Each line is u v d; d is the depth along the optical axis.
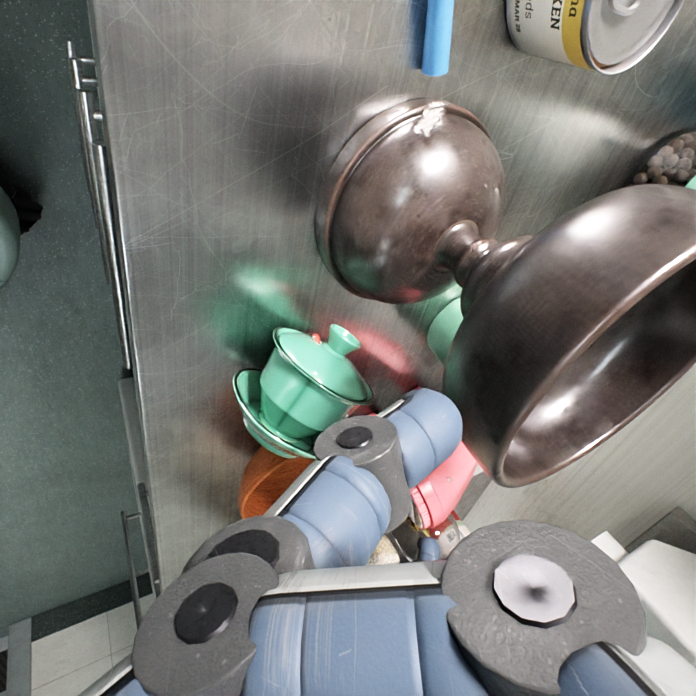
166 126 0.200
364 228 0.247
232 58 0.196
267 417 0.289
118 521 1.841
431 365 0.457
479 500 0.900
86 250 1.084
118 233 0.232
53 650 1.908
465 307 0.226
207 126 0.209
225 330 0.294
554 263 0.147
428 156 0.233
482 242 0.237
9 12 0.766
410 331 0.399
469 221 0.254
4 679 2.207
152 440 0.328
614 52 0.229
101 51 0.173
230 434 0.368
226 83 0.201
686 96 0.372
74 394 1.335
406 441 0.090
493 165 0.254
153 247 0.234
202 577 0.051
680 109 0.380
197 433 0.347
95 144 0.276
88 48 0.846
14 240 0.774
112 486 1.684
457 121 0.245
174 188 0.219
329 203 0.253
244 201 0.242
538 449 0.237
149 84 0.187
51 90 0.860
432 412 0.096
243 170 0.230
